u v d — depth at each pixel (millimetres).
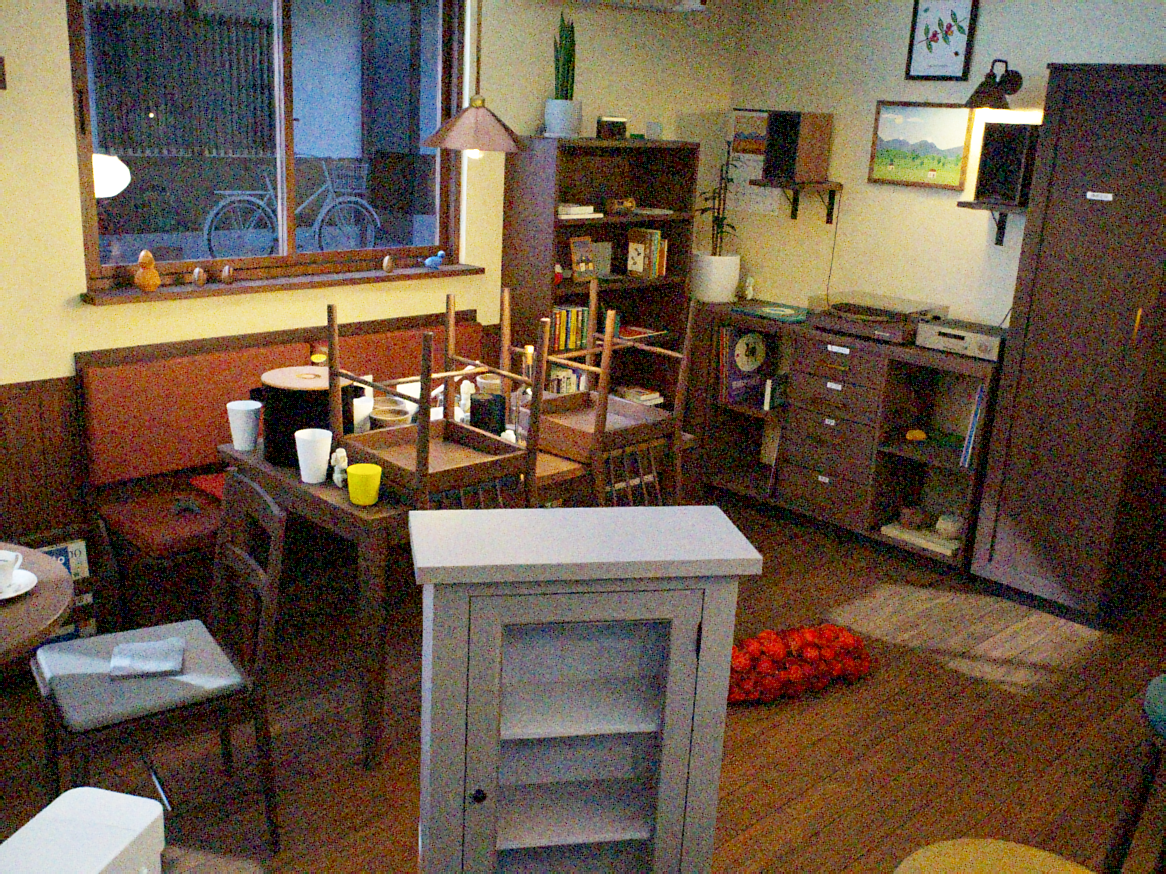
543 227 4263
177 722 2412
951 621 4019
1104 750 3246
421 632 3720
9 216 3177
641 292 5021
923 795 2981
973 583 4360
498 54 4223
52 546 3336
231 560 2697
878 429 4437
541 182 4233
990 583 4267
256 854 2613
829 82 4823
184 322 3604
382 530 2778
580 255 4513
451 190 4275
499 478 2942
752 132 5127
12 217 3183
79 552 3375
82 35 3247
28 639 2059
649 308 5003
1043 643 3890
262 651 2471
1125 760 3202
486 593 2014
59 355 3358
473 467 2837
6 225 3177
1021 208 4056
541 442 3271
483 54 4175
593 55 4553
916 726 3315
